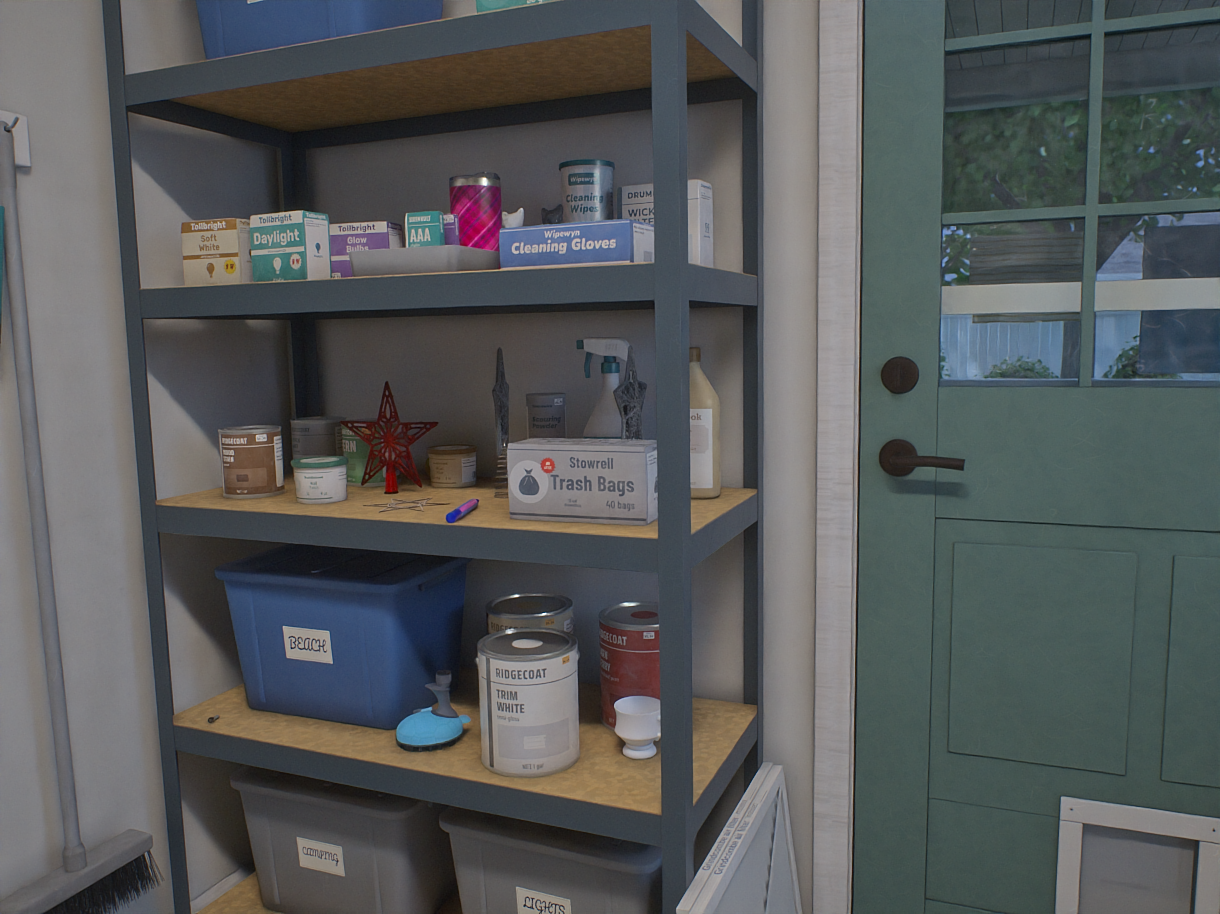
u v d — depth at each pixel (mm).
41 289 1576
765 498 1743
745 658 1772
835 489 1681
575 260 1375
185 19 1829
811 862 1793
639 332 1797
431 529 1468
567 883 1558
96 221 1667
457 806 1512
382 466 1749
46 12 1566
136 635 1771
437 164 1919
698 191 1553
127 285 1646
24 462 1559
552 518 1453
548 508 1453
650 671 1630
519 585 1963
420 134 1898
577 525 1421
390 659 1660
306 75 1456
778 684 1776
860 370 1663
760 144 1631
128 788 1763
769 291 1695
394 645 1658
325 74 1580
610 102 1740
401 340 2001
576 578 1911
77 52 1621
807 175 1646
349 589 1639
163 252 1801
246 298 1552
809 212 1652
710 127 1700
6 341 1524
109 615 1716
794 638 1754
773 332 1701
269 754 1653
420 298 1426
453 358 1958
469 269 1512
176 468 1845
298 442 1907
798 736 1773
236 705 1818
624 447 1400
